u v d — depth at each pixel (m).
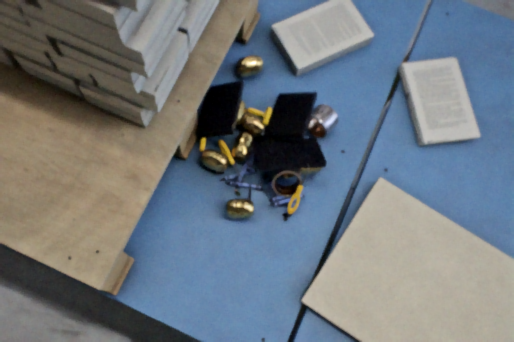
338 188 0.907
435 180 0.915
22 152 0.768
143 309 0.841
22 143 0.772
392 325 0.819
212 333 0.833
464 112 0.935
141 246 0.870
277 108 0.910
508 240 0.888
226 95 0.903
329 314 0.822
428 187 0.911
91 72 0.668
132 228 0.744
